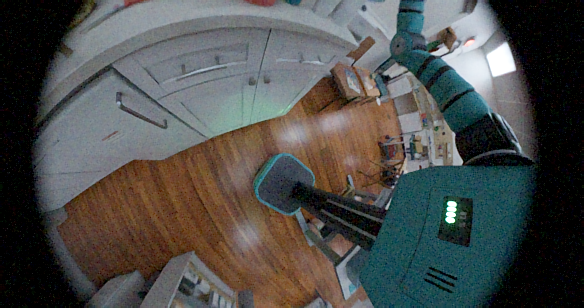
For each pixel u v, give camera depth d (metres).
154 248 0.523
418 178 0.126
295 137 1.151
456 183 0.066
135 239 0.444
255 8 0.119
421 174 0.125
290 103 0.757
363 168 1.637
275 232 1.022
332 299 1.415
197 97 0.303
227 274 0.782
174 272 0.425
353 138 1.549
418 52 0.118
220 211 0.839
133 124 0.200
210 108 0.411
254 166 0.979
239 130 0.937
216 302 0.486
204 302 0.508
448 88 0.087
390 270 0.081
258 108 0.633
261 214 0.980
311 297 1.187
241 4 0.108
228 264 0.804
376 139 1.897
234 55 0.217
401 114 2.787
